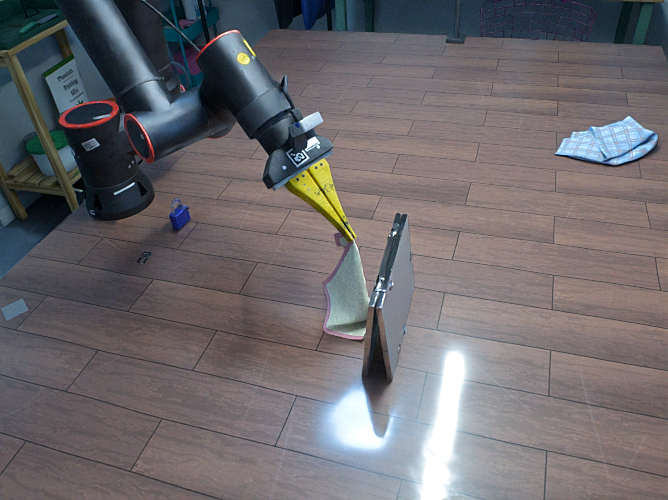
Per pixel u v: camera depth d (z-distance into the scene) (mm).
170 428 793
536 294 944
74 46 2949
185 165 1348
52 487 734
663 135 1308
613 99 1462
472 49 1782
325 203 835
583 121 1382
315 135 777
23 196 2765
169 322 952
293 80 1688
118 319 966
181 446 770
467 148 1319
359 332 900
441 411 784
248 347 898
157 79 845
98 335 940
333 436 766
